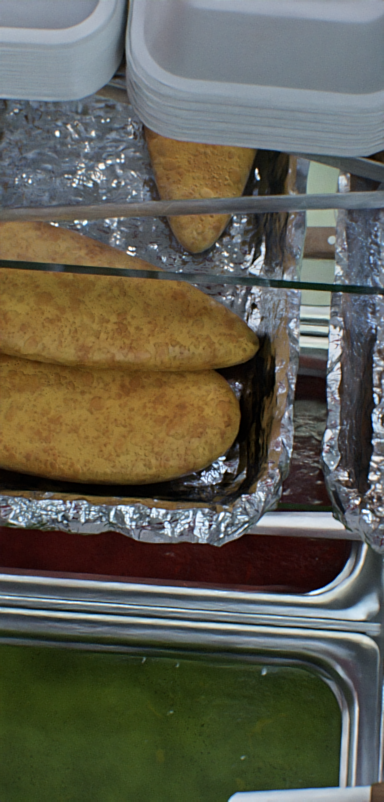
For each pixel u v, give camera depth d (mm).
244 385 1155
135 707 1404
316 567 1450
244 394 1153
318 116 948
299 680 1410
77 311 1126
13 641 1410
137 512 1097
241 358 1144
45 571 1447
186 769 1394
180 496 1136
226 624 1392
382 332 1166
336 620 1398
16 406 1132
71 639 1401
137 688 1407
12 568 1447
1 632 1397
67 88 973
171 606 1396
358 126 956
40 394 1134
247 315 1166
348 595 1398
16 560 1449
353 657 1388
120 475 1128
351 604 1397
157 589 1398
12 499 1097
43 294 1125
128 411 1133
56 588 1397
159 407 1134
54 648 1409
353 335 1137
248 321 1165
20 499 1096
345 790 1362
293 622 1391
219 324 1143
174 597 1397
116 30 953
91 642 1404
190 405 1135
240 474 1139
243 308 1168
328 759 1396
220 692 1407
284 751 1398
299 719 1403
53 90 973
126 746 1397
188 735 1400
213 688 1408
